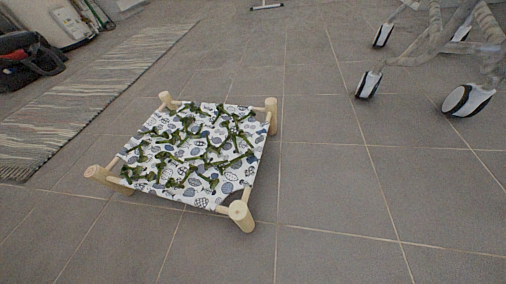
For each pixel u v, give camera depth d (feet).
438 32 1.417
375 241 1.301
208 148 1.589
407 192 1.489
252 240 1.422
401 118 2.012
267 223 1.494
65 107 3.314
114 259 1.480
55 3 5.192
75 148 2.510
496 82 1.506
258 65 3.329
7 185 2.233
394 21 3.723
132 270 1.407
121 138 2.506
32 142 2.728
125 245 1.541
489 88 1.565
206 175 1.467
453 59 2.583
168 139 1.822
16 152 2.620
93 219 1.747
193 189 1.406
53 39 5.445
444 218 1.331
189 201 1.304
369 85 2.063
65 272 1.469
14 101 3.876
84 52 5.540
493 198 1.370
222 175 1.398
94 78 4.019
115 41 5.847
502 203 1.340
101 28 7.428
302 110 2.339
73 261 1.517
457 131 1.801
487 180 1.459
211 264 1.356
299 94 2.573
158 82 3.469
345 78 2.663
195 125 1.909
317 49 3.404
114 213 1.757
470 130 1.784
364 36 3.473
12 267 1.558
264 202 1.610
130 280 1.365
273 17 5.079
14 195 2.101
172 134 1.799
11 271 1.537
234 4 6.819
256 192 1.684
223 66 3.513
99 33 6.934
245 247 1.397
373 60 2.880
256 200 1.633
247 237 1.442
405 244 1.264
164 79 3.516
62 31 5.471
